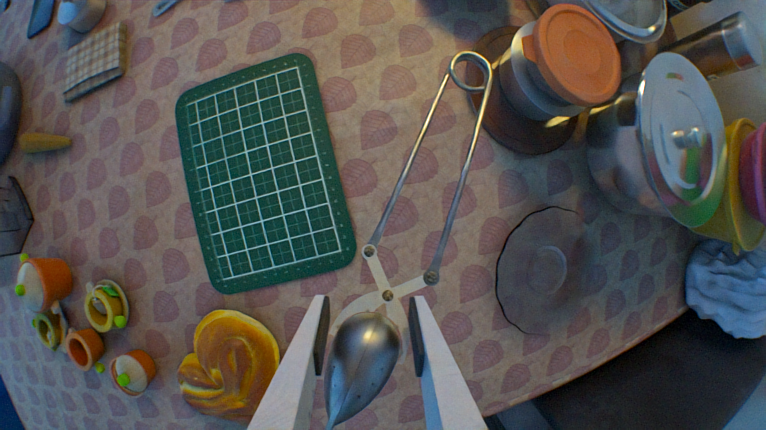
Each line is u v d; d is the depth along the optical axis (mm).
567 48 253
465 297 371
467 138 364
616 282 377
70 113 348
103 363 363
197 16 350
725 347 296
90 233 356
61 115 347
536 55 260
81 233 355
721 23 222
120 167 354
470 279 371
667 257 379
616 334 380
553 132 360
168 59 351
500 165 366
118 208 356
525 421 1164
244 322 335
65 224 354
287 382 84
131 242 358
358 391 112
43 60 341
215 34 352
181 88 353
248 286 361
